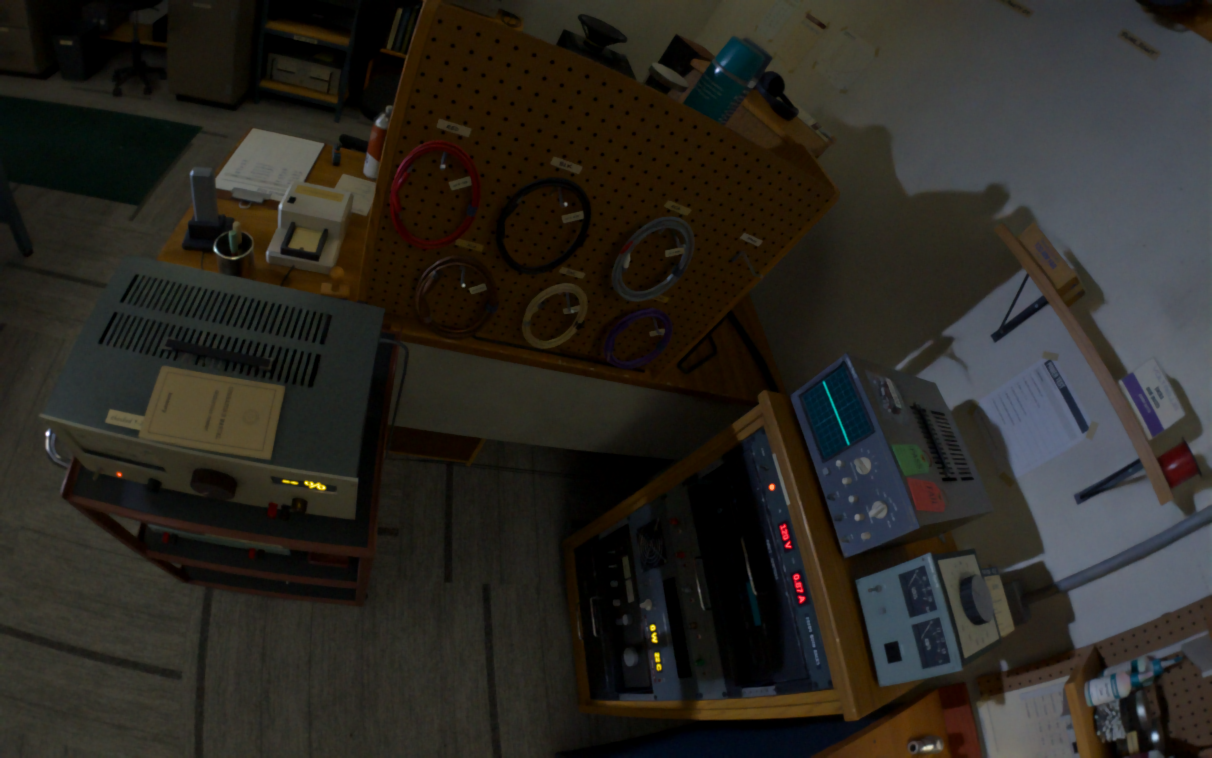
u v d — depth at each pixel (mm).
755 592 772
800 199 789
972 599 547
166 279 500
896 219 1302
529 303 925
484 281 805
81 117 1360
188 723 736
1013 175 969
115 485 458
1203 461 508
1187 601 466
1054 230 867
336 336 605
